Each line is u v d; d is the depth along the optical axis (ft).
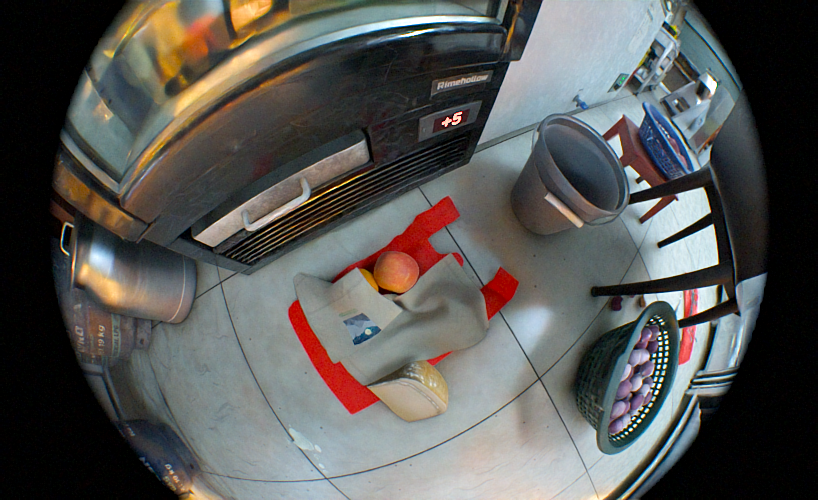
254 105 0.431
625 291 1.146
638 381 0.705
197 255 0.783
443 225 1.627
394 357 1.246
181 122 0.332
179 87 0.404
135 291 0.645
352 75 0.527
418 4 0.644
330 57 0.442
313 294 1.383
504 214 1.722
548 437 0.976
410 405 1.053
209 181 0.562
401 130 0.948
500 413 1.125
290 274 1.482
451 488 0.815
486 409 1.146
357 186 1.222
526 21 0.539
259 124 0.489
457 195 1.771
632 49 1.122
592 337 1.318
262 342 1.266
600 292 1.378
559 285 1.503
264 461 0.785
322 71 0.467
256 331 1.293
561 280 1.519
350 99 0.662
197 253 0.774
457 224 1.675
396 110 0.821
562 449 0.883
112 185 0.217
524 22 0.543
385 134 0.918
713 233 1.847
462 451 0.996
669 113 3.631
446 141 1.320
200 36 0.319
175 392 0.852
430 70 0.641
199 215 0.632
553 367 1.248
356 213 1.420
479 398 1.185
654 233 1.722
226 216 0.758
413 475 0.894
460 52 0.612
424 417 1.042
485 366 1.281
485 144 2.001
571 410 1.063
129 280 0.597
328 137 0.760
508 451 0.963
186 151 0.377
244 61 0.453
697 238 1.741
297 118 0.610
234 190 0.676
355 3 0.663
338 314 1.305
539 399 1.148
